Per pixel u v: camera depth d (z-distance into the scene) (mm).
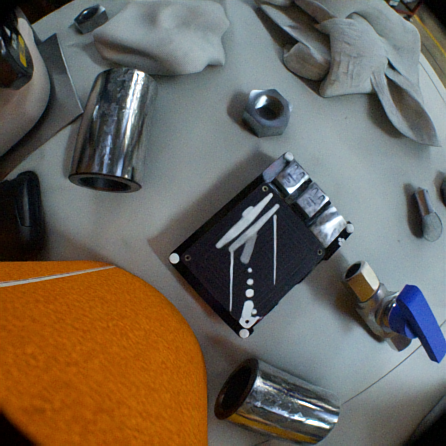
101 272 132
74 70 186
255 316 146
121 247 170
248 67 192
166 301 160
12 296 51
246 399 118
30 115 156
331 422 118
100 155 130
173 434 54
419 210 179
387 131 194
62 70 182
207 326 167
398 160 191
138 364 70
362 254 178
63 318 60
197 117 184
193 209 176
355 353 169
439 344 106
